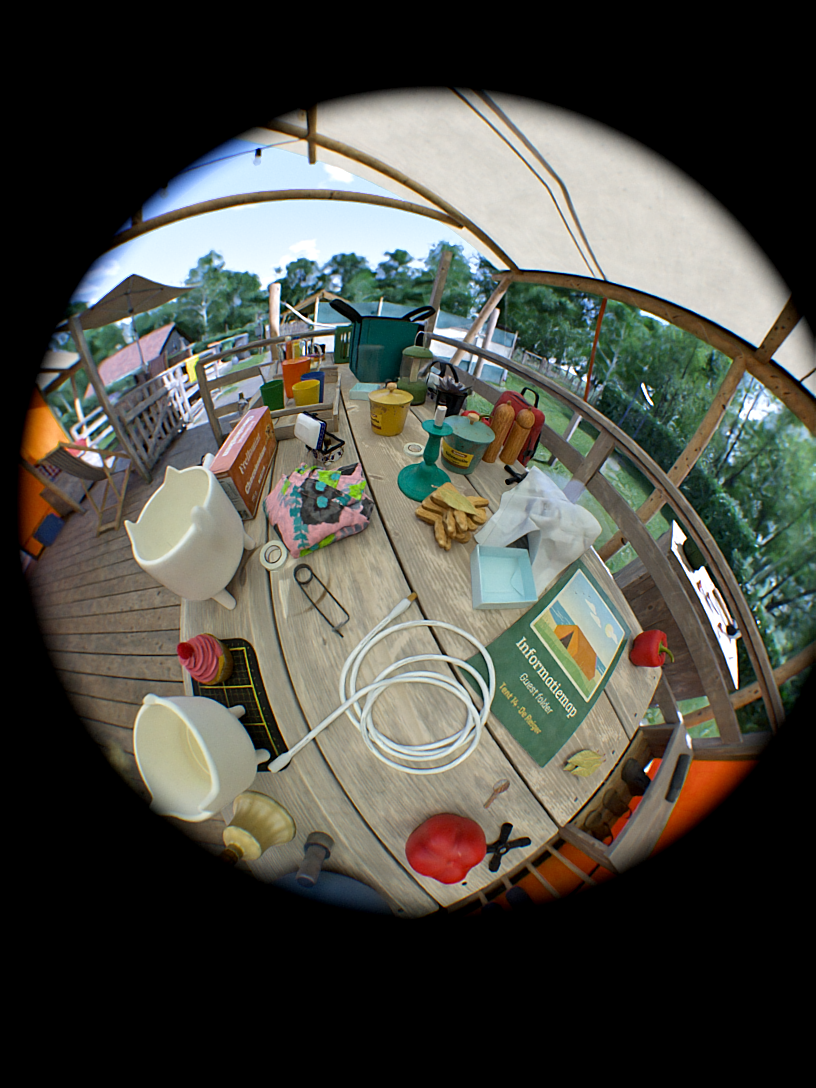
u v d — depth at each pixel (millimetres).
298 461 383
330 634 203
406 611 246
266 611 194
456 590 279
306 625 201
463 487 422
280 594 215
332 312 1888
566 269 710
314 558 264
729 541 1161
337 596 238
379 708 155
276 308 1077
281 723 104
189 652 74
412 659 200
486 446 394
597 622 255
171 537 132
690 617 290
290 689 140
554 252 589
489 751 124
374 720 142
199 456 1226
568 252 511
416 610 250
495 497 422
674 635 388
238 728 57
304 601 220
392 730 137
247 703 101
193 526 105
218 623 151
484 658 212
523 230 512
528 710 161
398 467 424
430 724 149
